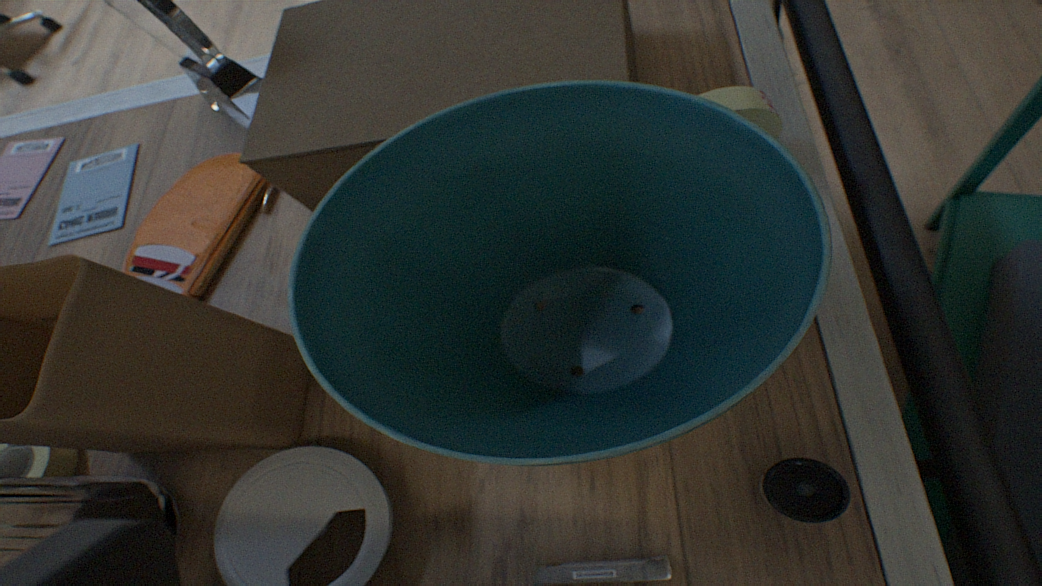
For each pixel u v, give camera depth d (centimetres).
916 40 125.2
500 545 27.8
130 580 5.5
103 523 5.6
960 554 70.2
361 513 30.4
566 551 26.9
